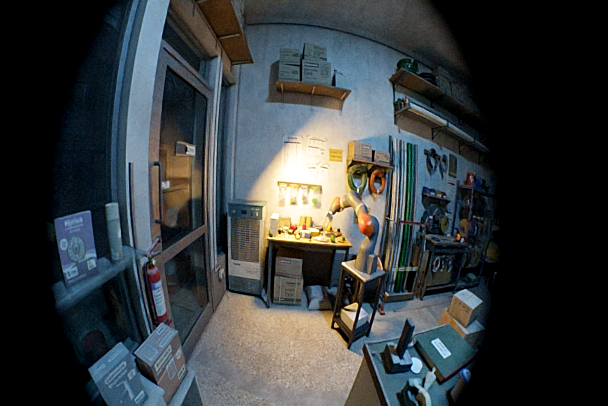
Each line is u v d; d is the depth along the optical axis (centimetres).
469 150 199.3
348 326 168.3
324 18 201.6
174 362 69.3
